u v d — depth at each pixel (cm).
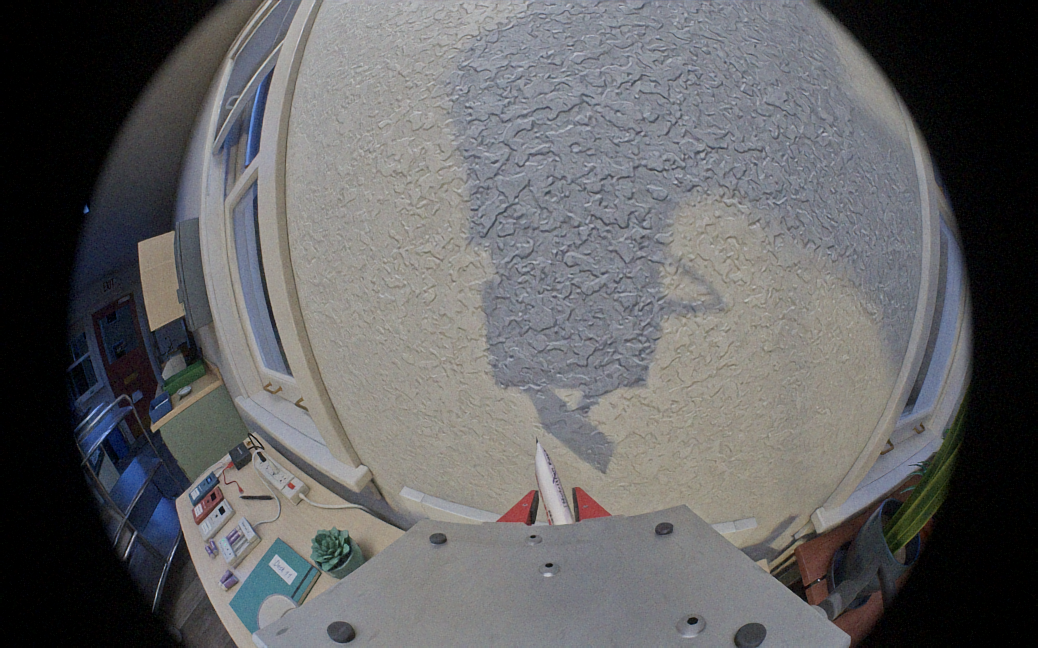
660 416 18.0
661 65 8.3
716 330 14.5
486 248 16.6
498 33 9.4
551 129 12.4
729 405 16.0
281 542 24.5
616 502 23.0
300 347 24.9
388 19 8.7
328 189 17.6
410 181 15.8
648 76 9.0
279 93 11.8
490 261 16.9
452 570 5.2
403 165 15.4
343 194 17.5
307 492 38.5
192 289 35.0
